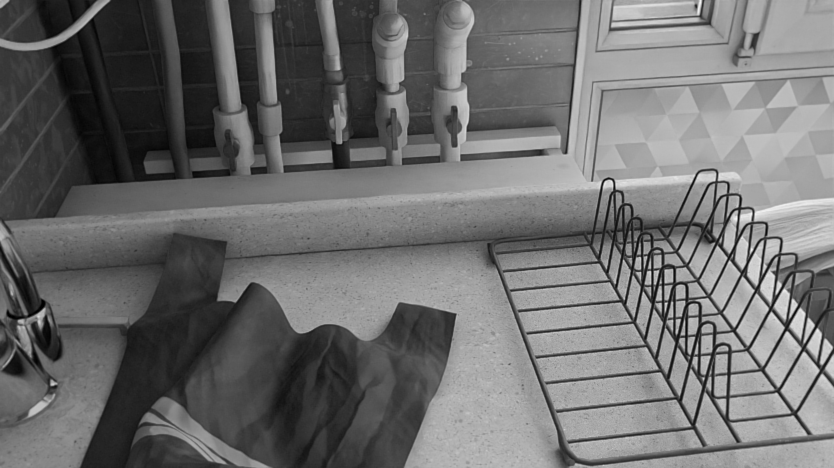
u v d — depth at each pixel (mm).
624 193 756
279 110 932
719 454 545
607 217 702
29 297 578
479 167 955
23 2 842
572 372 615
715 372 612
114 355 644
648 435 560
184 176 972
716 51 1020
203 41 941
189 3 916
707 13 1020
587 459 528
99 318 661
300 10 932
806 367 615
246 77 970
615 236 686
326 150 1003
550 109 1033
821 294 1022
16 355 564
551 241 768
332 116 896
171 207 892
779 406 581
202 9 921
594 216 767
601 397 592
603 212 766
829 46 1009
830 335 1070
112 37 929
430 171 950
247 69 965
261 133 943
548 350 636
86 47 885
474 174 941
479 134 1031
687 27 1016
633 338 647
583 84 1026
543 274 723
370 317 676
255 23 876
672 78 1035
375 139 1025
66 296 711
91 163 1014
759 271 669
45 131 874
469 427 570
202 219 728
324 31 855
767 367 616
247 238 743
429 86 999
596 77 1023
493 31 968
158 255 744
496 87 1009
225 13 864
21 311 579
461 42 884
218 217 728
